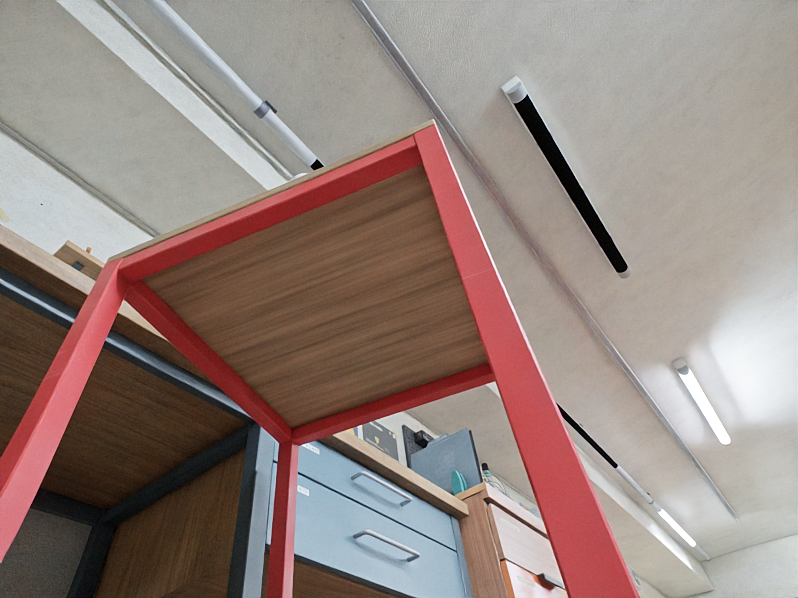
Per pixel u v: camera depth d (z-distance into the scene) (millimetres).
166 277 671
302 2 1819
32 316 827
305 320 749
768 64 2153
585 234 2649
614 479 4509
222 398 981
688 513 5183
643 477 4543
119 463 1123
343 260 682
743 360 3533
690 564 5532
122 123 1740
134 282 651
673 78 2147
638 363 3429
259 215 594
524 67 2052
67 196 1767
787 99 2268
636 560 5080
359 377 850
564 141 2286
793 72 2191
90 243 1739
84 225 1760
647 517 4910
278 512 810
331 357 810
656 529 4963
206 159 1855
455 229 418
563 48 2019
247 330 750
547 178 2402
